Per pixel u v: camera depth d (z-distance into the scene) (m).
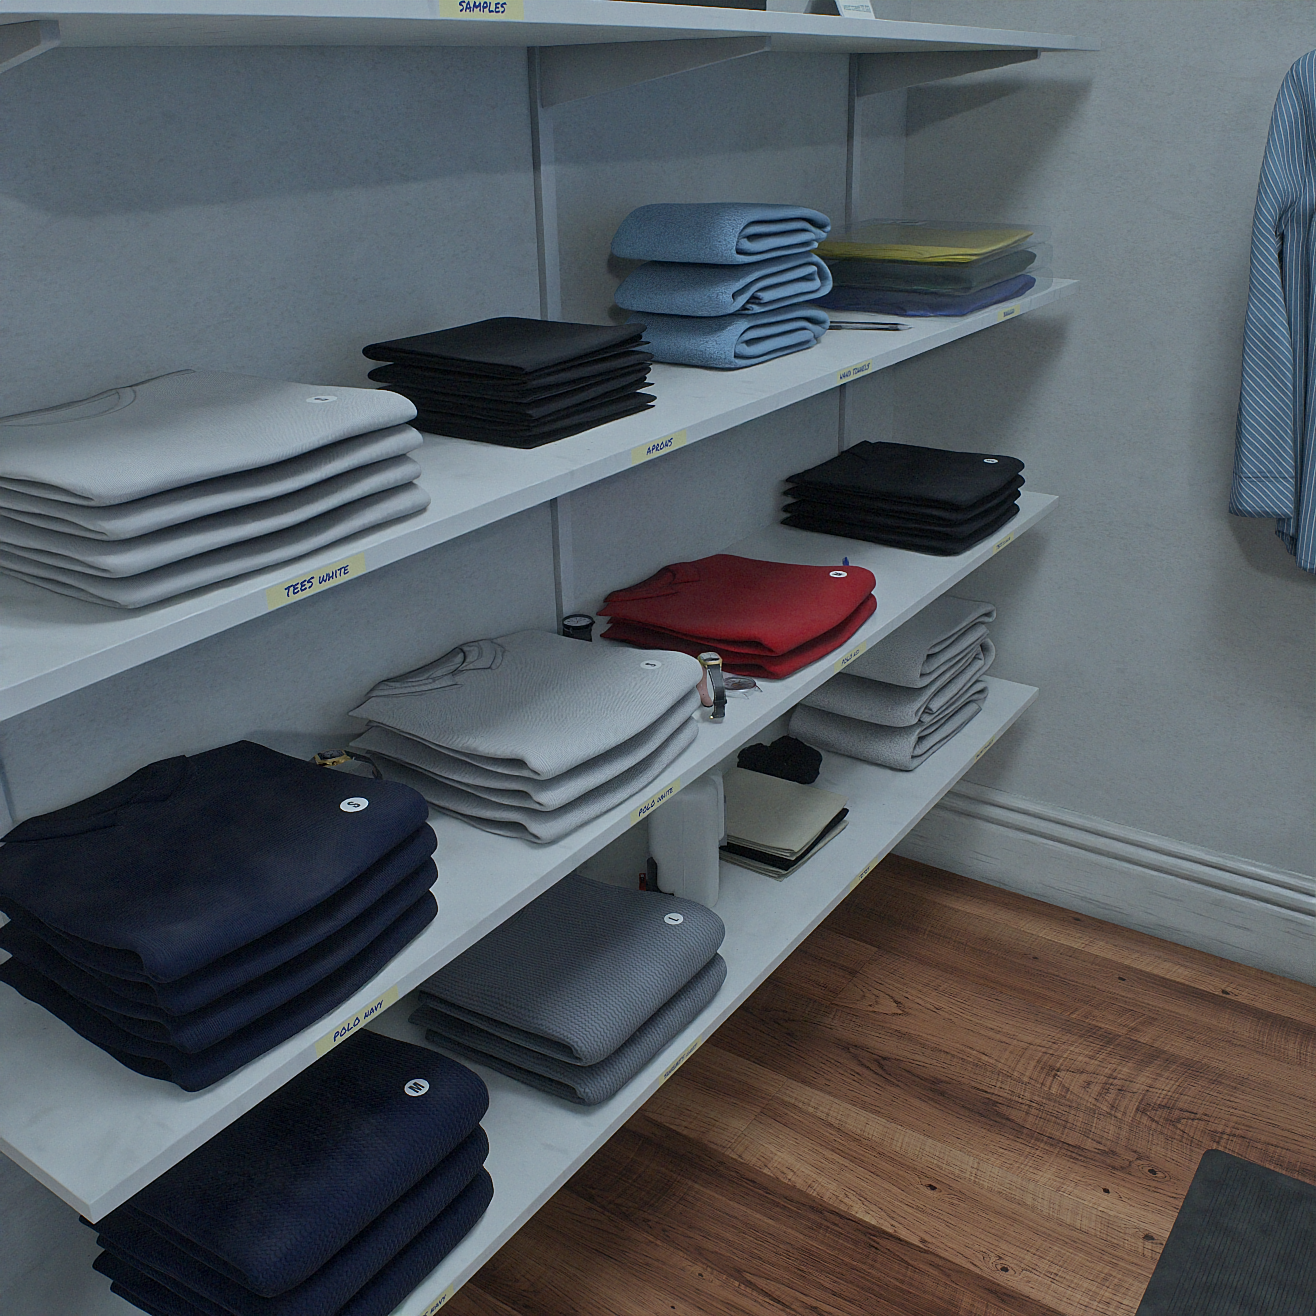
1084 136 1.979
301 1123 1.129
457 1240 1.186
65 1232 1.203
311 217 1.193
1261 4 1.779
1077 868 2.403
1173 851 2.286
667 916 1.480
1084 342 2.089
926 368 2.262
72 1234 1.210
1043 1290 1.663
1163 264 1.978
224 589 0.821
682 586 1.689
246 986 0.927
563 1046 1.352
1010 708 2.218
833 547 1.934
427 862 1.064
